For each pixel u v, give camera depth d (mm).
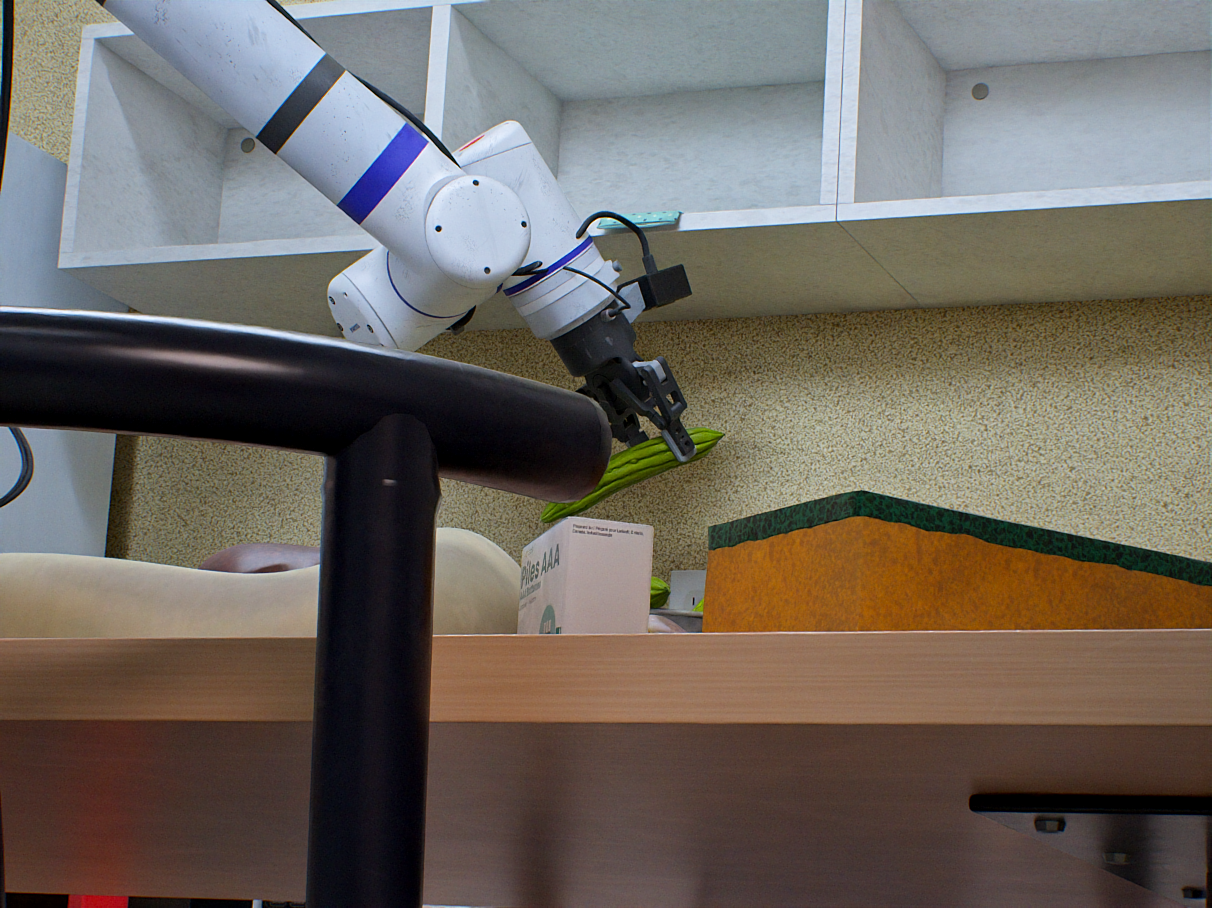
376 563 796
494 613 1047
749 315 3210
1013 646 804
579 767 957
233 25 2594
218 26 2592
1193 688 783
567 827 1154
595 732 869
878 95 2944
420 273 2662
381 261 2758
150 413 786
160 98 3370
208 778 1057
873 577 858
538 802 1070
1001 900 1370
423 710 801
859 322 3168
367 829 787
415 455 803
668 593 2650
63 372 781
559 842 1218
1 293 3203
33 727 940
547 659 857
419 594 801
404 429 802
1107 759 859
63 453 3309
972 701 806
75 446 3332
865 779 942
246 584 1091
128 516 3461
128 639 913
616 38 3146
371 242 3052
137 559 3444
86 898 2247
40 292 3274
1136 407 3033
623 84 3284
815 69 3202
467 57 3113
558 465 833
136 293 3272
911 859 1198
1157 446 3015
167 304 3310
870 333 3160
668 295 2897
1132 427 3030
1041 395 3074
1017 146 3133
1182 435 3008
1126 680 790
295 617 1057
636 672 845
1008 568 891
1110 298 3063
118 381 782
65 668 920
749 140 3253
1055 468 3052
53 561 1125
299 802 1121
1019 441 3072
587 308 2830
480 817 1136
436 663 871
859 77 2886
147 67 3323
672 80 3262
